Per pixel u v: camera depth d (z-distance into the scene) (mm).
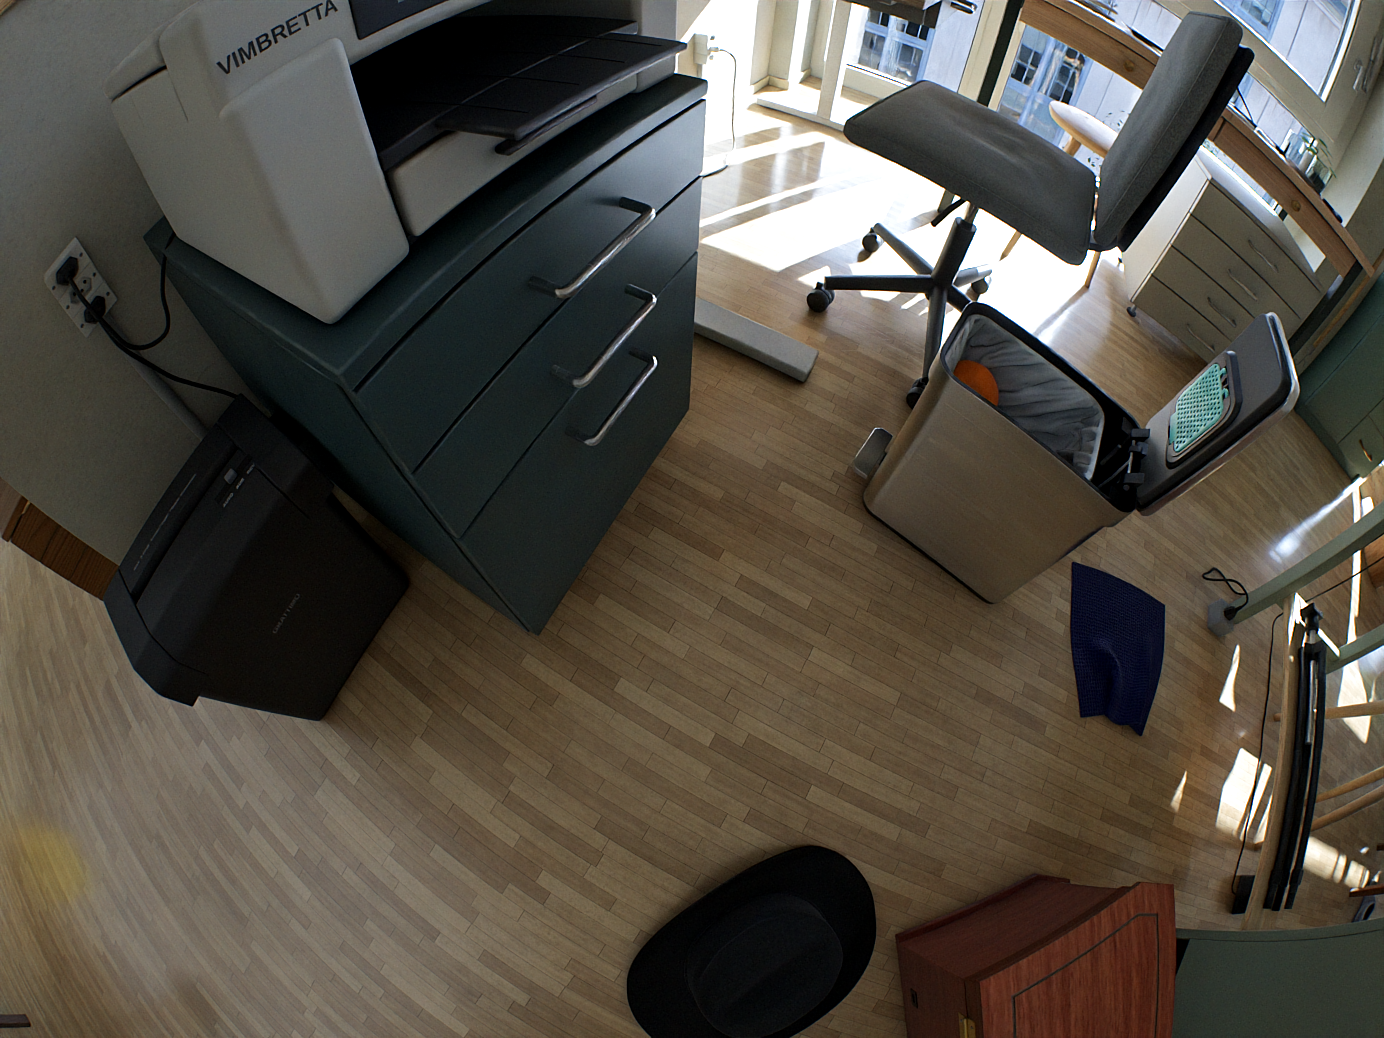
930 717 737
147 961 400
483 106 240
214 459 471
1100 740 701
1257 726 665
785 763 710
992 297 1188
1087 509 542
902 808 675
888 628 803
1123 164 512
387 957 539
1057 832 636
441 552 578
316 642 628
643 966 568
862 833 661
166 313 365
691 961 539
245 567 458
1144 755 679
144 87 135
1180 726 695
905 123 688
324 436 458
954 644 790
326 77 165
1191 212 843
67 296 280
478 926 582
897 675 768
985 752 708
